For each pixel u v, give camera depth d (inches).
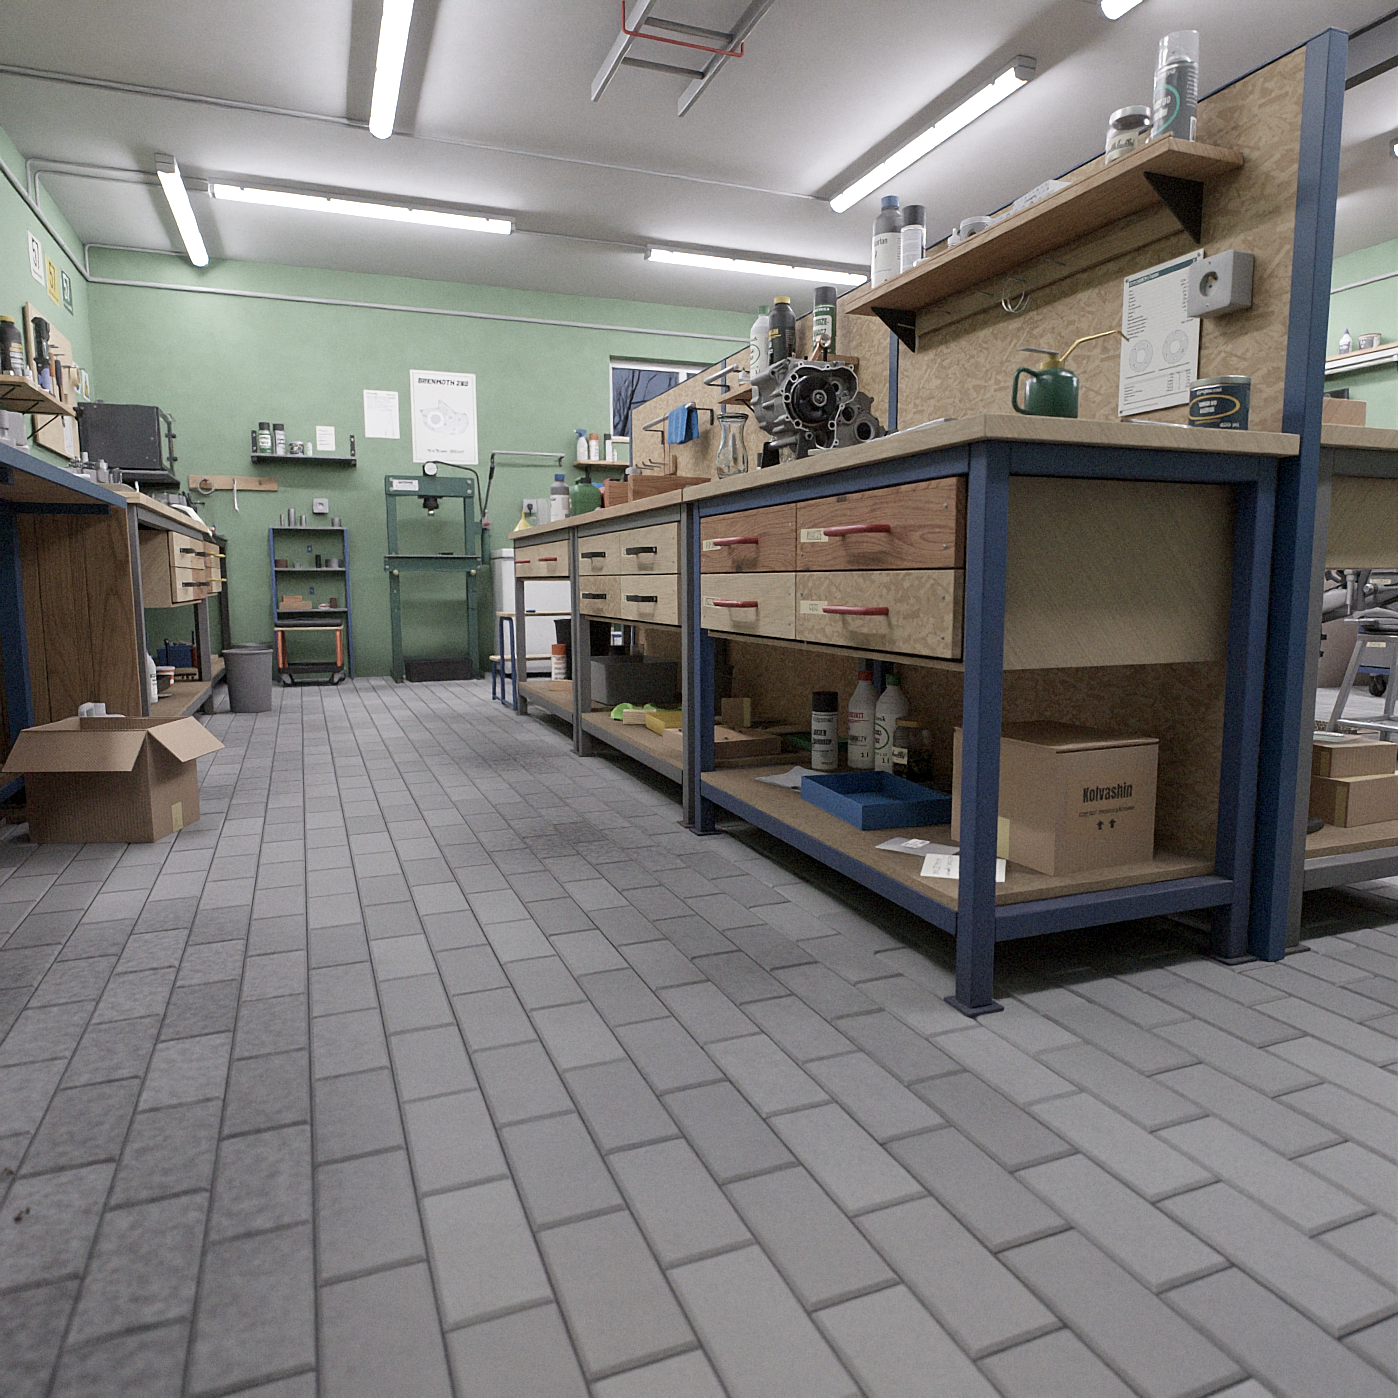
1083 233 76.50
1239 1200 40.16
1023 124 169.47
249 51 145.35
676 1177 41.83
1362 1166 42.50
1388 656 204.58
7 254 168.43
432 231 220.46
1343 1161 42.87
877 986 61.45
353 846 94.21
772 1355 32.21
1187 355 68.53
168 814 98.68
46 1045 53.99
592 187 196.06
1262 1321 33.67
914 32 140.85
